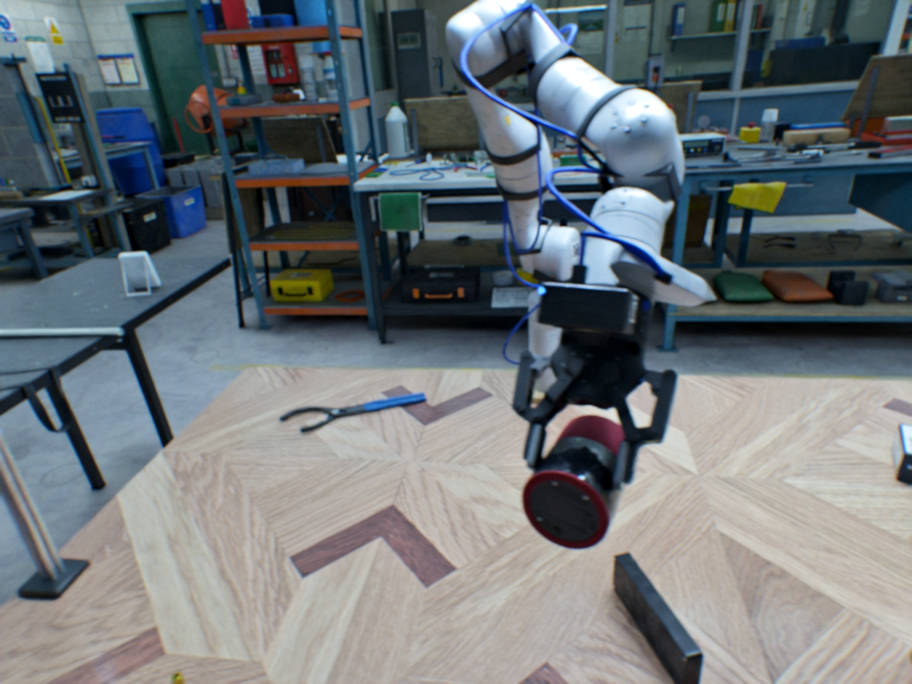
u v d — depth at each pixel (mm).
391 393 1266
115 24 7995
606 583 781
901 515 866
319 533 896
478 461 1032
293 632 743
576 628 723
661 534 854
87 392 2871
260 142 3423
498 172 922
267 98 8105
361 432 1137
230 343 3295
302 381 1340
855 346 2829
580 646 701
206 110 7275
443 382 1296
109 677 707
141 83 8281
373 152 3349
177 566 856
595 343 494
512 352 2985
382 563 834
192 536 909
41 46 7389
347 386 1306
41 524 811
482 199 2722
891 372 2596
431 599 774
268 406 1248
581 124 599
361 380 1327
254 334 3390
